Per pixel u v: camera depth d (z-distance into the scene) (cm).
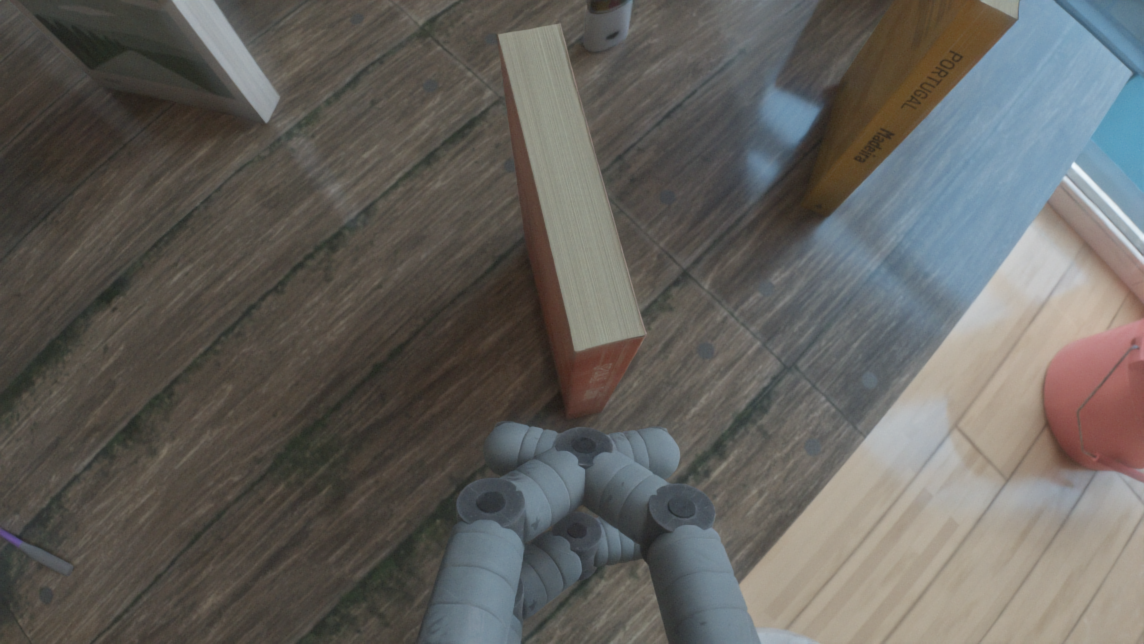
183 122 42.2
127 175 41.0
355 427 37.3
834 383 39.1
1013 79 45.9
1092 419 99.5
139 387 37.3
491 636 12.3
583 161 19.6
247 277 39.4
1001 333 116.0
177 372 37.7
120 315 38.4
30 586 33.7
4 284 38.6
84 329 38.1
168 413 37.0
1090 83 46.5
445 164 41.9
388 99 43.0
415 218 40.8
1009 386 113.3
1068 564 105.0
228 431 36.9
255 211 40.6
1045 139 44.6
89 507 35.2
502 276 40.0
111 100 42.5
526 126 19.8
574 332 18.2
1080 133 45.0
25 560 34.1
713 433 38.0
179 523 35.4
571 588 35.5
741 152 42.9
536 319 39.4
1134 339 89.3
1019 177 43.6
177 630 33.8
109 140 41.7
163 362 37.8
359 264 39.9
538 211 20.5
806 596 102.7
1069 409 104.8
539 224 21.6
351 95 43.0
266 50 43.9
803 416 38.5
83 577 34.1
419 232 40.6
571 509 16.6
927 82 27.4
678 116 43.5
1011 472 109.1
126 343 38.0
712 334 39.6
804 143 43.3
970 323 116.2
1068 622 102.3
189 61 35.9
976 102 45.1
